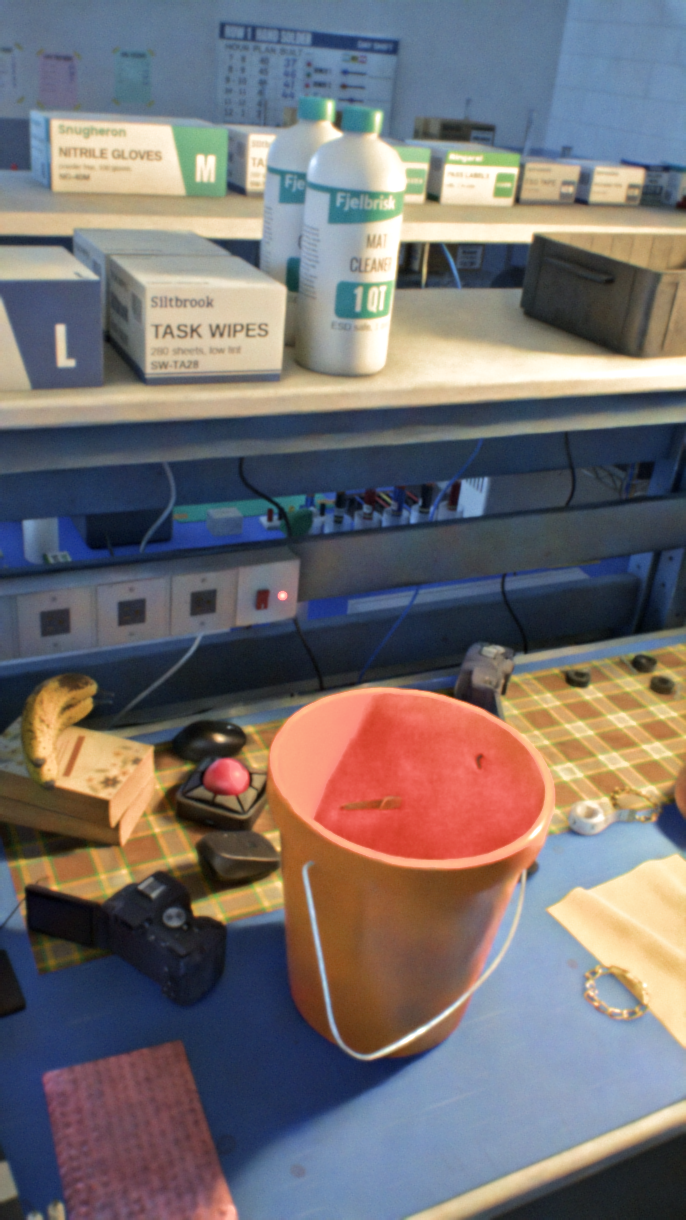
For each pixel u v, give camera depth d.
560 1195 1.866
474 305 1.257
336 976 0.954
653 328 1.074
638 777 1.440
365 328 0.923
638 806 1.384
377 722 1.073
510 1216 1.823
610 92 6.701
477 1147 0.932
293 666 1.598
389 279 0.920
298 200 0.951
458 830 1.092
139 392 0.848
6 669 1.407
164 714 1.588
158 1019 1.021
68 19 5.742
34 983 1.045
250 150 1.427
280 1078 0.976
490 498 2.156
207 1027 1.018
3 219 1.177
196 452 0.906
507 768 1.026
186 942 1.011
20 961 1.068
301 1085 0.972
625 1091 0.997
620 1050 1.039
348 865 0.856
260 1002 1.050
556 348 1.105
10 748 1.240
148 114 6.154
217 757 1.343
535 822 0.950
